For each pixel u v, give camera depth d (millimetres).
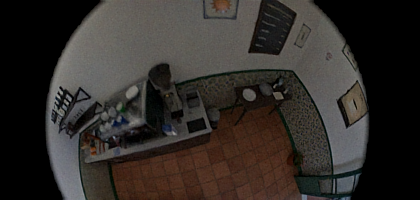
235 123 1989
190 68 953
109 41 310
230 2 339
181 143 1266
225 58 936
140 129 694
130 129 637
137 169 1690
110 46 355
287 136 1923
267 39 707
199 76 1101
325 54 417
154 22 391
